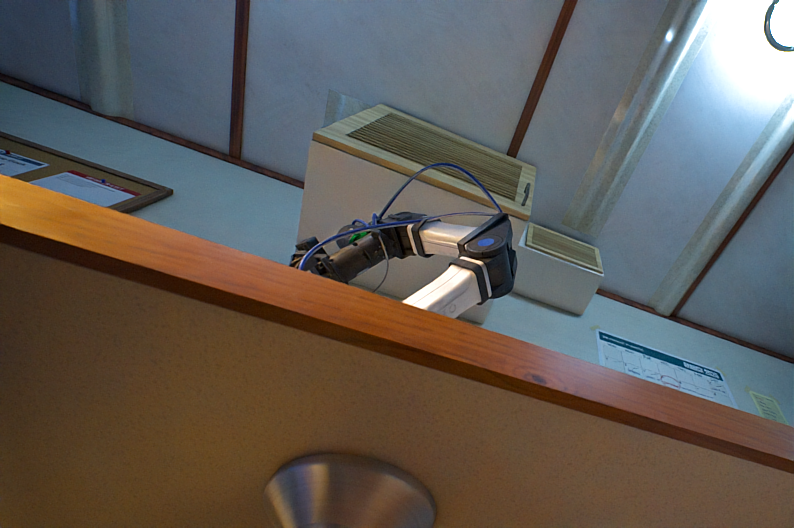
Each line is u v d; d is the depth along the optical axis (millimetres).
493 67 1308
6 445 309
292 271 270
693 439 304
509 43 1275
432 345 265
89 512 353
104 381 277
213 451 314
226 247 264
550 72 1316
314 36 1262
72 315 249
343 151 990
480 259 622
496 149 1437
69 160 1104
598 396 288
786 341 1876
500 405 290
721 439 304
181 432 303
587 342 1390
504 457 319
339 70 1310
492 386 281
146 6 1221
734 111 1378
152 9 1225
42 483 332
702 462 324
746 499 349
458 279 591
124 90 1332
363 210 1063
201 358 267
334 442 309
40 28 1248
